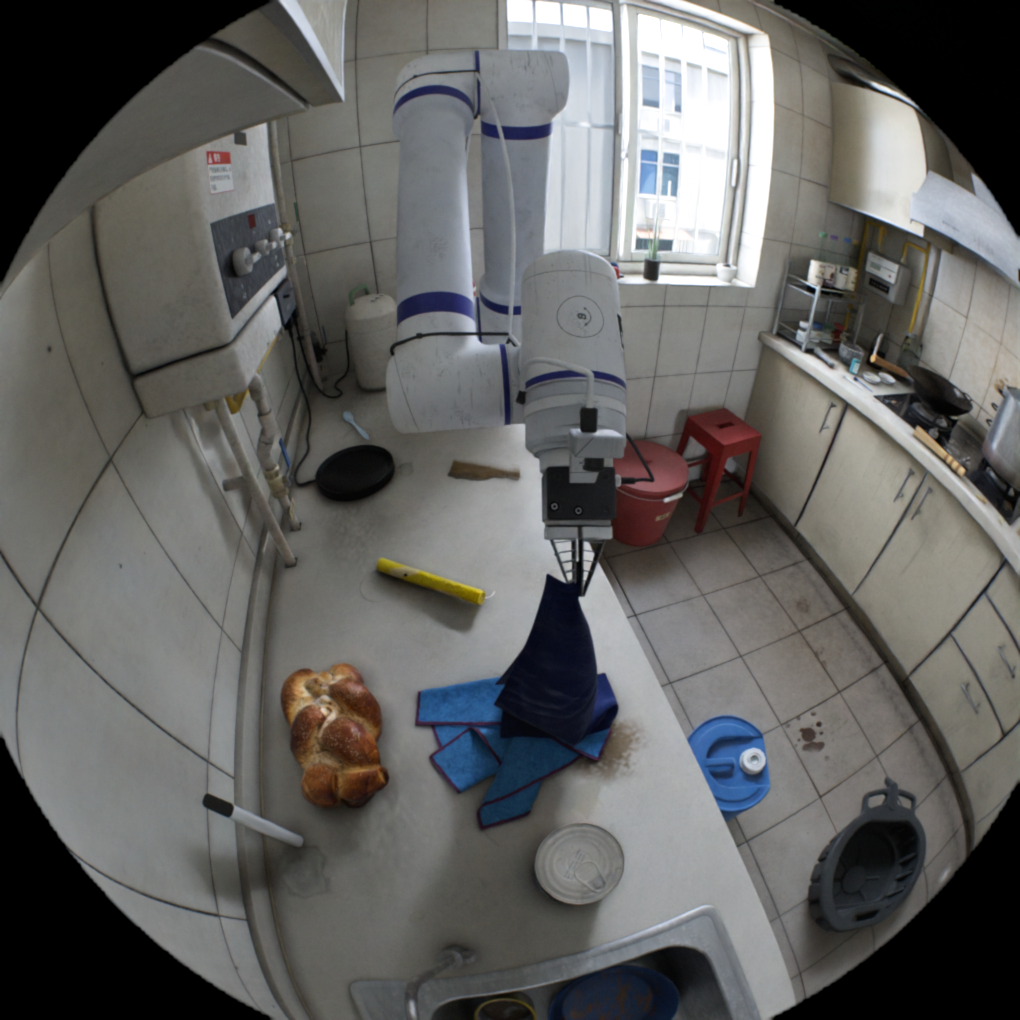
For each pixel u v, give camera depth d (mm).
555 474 390
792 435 1735
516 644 673
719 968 297
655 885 404
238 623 610
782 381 1719
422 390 494
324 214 1074
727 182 1415
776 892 853
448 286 499
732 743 964
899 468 1215
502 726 558
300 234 1090
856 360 1421
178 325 374
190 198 295
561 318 386
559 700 490
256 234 485
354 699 538
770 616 1605
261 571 717
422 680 628
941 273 1130
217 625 541
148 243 303
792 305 1676
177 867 252
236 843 382
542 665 474
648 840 450
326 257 1162
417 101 478
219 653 526
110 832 185
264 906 342
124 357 369
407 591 750
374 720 544
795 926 739
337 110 870
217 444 643
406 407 500
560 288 388
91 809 177
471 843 456
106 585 315
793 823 1013
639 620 1630
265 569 738
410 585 760
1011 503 871
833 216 1401
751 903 363
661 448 1844
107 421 345
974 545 927
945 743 1019
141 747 295
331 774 464
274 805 469
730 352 1771
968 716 892
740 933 333
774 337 1684
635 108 1168
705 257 1630
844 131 1041
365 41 727
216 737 447
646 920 370
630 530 1837
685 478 1705
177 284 346
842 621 1553
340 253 1168
